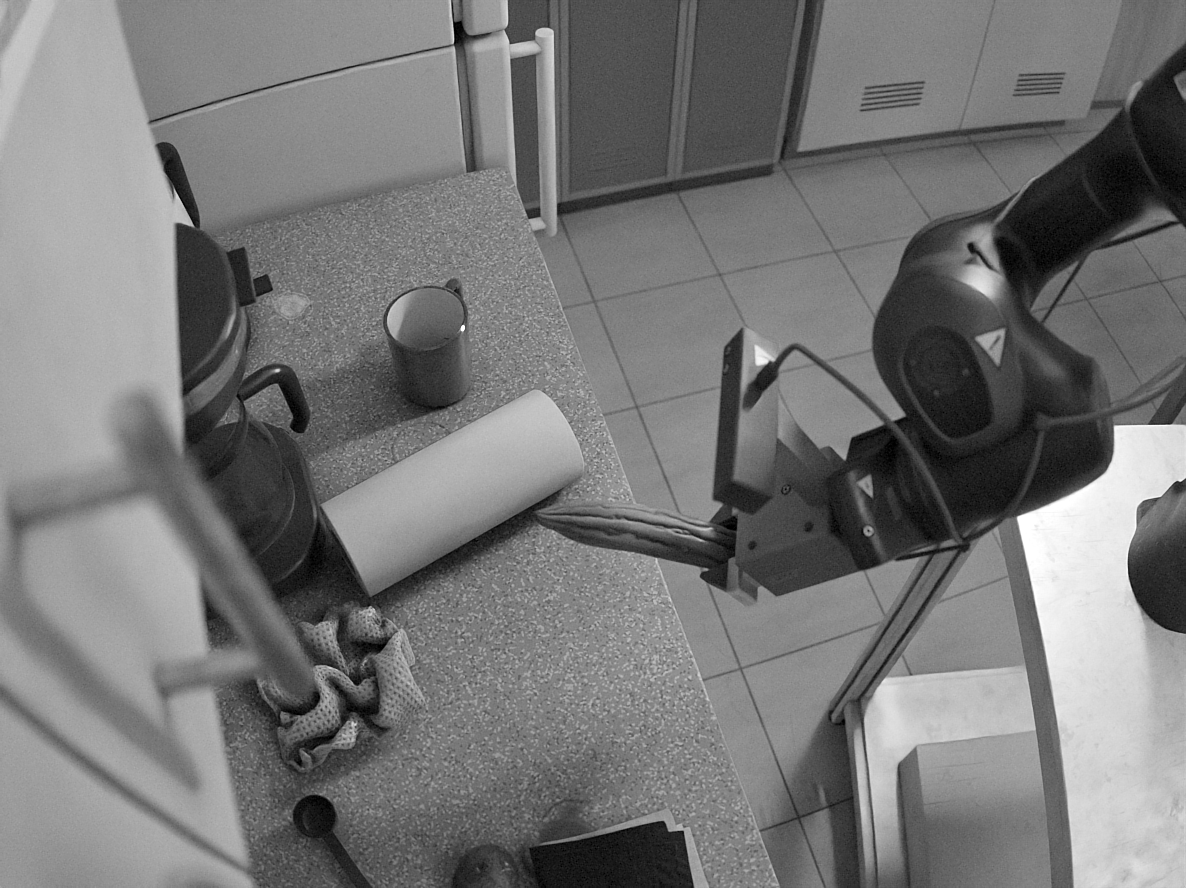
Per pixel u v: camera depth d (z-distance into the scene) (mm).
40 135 243
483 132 1208
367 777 822
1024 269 647
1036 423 570
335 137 1142
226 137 1086
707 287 2336
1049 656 906
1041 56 2394
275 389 1046
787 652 1846
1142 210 569
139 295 354
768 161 2483
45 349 231
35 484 186
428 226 1179
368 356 1071
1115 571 957
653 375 2194
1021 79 2452
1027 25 2287
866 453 646
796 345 617
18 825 137
